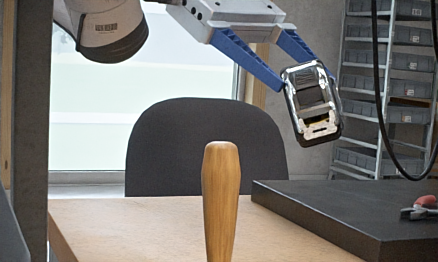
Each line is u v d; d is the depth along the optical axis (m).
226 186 0.419
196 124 1.473
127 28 0.850
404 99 5.173
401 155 5.075
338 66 5.111
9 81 4.307
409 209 0.803
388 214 0.813
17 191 0.518
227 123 1.498
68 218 0.815
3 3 4.265
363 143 4.870
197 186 1.476
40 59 0.501
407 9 4.515
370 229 0.733
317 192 0.920
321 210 0.811
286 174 1.538
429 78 5.606
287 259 0.707
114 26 0.835
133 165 1.409
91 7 0.804
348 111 5.071
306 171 5.370
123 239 0.742
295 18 5.036
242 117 1.507
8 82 4.306
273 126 1.527
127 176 1.405
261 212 0.913
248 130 1.511
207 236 0.430
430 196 0.887
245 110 1.509
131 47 0.873
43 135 0.515
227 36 0.694
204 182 0.423
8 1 4.186
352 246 0.738
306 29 5.089
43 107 0.510
